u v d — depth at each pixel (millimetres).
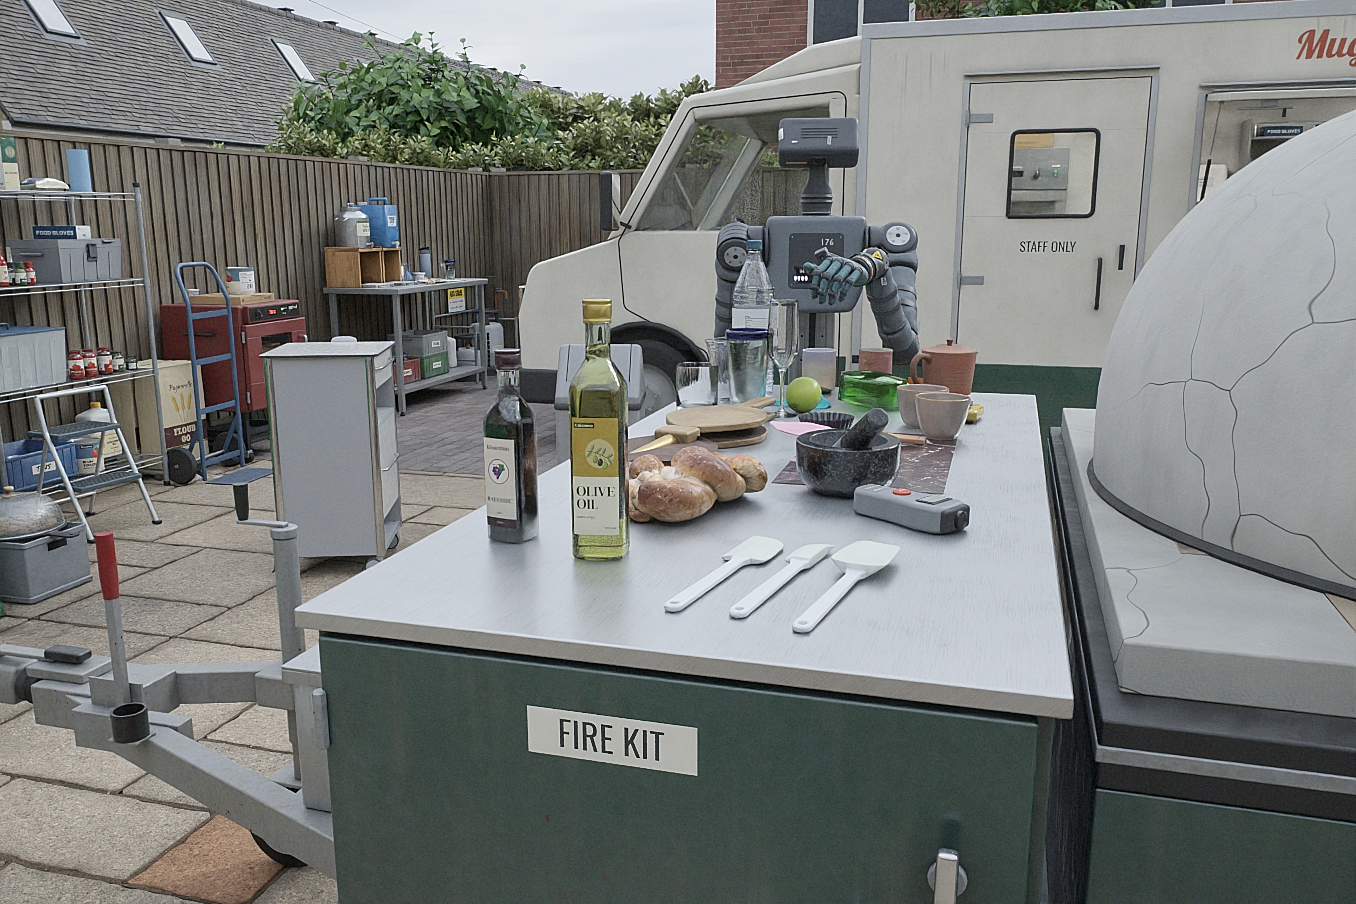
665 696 955
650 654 951
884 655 934
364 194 8299
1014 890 898
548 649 980
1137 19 5213
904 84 5582
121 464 5590
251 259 7111
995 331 5699
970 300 5704
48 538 4061
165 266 6394
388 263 8228
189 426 6100
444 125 11969
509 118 12465
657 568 1170
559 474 1605
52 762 2846
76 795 2682
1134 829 939
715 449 1638
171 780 1914
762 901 969
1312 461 1089
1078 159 7413
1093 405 5632
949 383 2188
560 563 1189
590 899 1022
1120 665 984
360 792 1076
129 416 5941
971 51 5459
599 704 976
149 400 5884
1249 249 1223
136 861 2404
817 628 997
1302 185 1219
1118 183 5387
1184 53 5190
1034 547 1238
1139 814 935
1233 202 1325
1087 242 5483
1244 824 911
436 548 1245
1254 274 1196
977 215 5609
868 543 1203
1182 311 1290
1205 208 1402
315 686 1644
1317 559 1094
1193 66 5191
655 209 9849
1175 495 1266
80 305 5749
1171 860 935
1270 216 1226
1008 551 1224
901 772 906
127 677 2024
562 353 4633
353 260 7696
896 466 1456
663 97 16504
